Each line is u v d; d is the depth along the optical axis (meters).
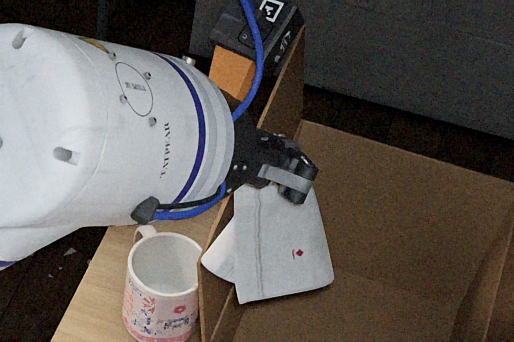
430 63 2.543
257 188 0.867
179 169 0.647
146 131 0.608
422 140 2.633
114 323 1.275
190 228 1.352
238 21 0.737
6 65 0.577
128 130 0.594
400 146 2.620
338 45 2.590
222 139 0.678
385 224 1.240
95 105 0.569
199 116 0.656
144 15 2.838
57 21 2.817
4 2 2.849
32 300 2.354
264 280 0.914
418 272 1.276
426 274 1.273
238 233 0.886
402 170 1.174
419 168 1.164
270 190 0.868
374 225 1.247
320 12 2.540
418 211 1.208
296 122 1.152
